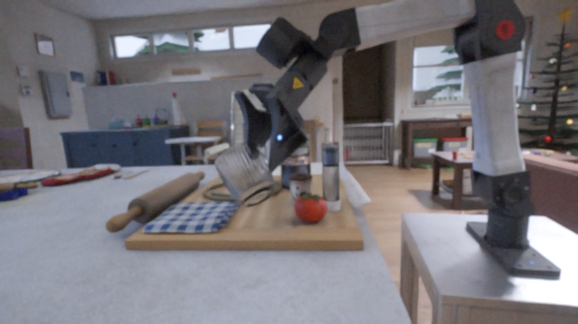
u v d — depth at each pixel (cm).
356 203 65.0
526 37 426.4
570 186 156.7
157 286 36.7
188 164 325.2
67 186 95.7
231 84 314.2
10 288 37.8
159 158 292.4
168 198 65.0
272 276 37.7
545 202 174.7
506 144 48.9
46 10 403.1
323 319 29.5
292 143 47.5
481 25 44.2
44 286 37.9
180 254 44.9
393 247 202.9
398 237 218.0
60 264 43.5
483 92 48.0
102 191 86.8
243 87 313.3
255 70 474.5
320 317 29.8
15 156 178.5
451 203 286.7
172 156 291.0
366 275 36.9
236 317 30.4
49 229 58.0
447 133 458.9
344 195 65.3
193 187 78.5
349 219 51.0
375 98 632.3
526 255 49.2
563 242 55.1
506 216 51.4
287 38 48.3
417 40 443.5
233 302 32.9
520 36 43.9
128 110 333.0
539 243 55.2
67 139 299.2
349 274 37.3
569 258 49.5
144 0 409.4
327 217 52.5
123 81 503.3
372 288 34.2
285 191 70.8
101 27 490.2
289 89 46.6
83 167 303.9
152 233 49.0
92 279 39.0
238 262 41.6
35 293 36.4
